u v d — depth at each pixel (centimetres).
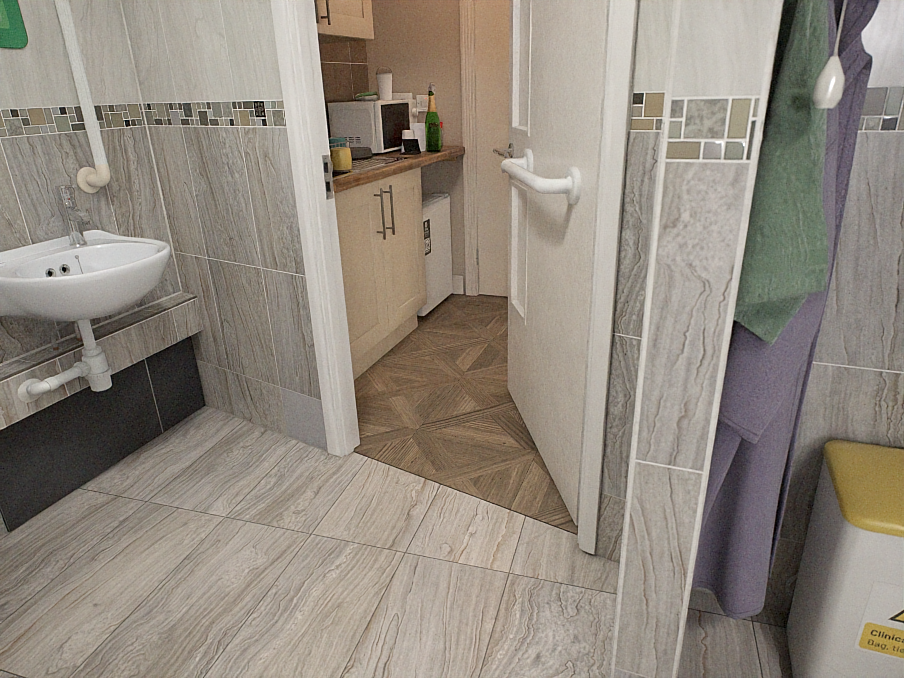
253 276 209.3
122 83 202.7
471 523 181.9
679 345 85.6
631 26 117.3
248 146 188.9
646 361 88.2
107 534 182.2
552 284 181.5
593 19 134.0
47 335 188.4
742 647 139.6
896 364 119.8
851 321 119.9
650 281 83.7
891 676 113.0
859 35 89.7
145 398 225.3
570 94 152.5
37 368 177.3
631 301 137.8
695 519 94.7
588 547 166.8
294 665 138.7
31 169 178.2
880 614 109.0
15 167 174.0
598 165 139.2
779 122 81.4
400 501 192.6
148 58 200.6
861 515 104.5
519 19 200.0
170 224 225.7
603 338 143.0
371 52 348.0
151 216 219.6
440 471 206.9
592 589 156.9
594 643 141.8
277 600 156.6
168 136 208.7
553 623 147.4
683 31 71.6
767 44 69.1
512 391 250.6
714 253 79.4
